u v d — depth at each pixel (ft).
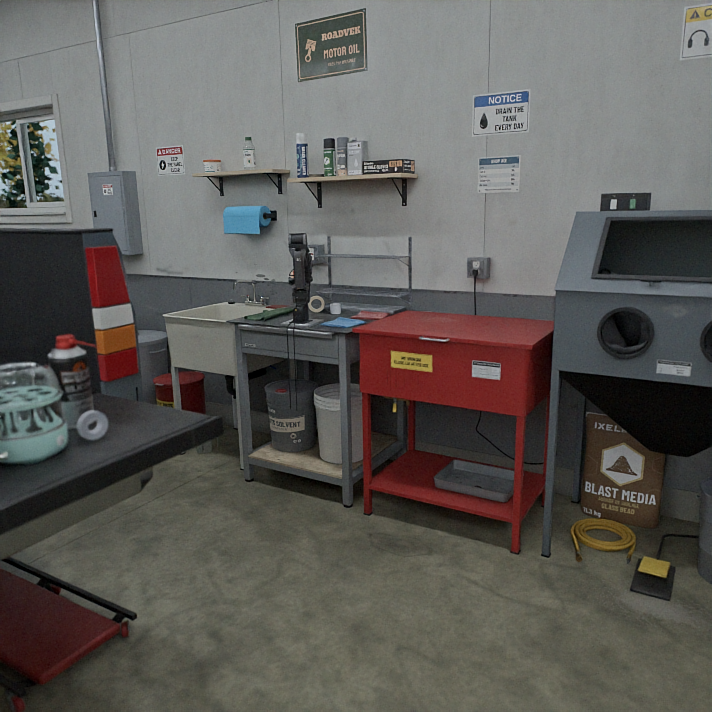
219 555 9.014
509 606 7.739
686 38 8.436
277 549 9.141
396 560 8.794
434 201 10.739
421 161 10.710
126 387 6.931
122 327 6.757
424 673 6.660
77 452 5.003
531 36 9.419
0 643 6.775
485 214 10.334
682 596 7.864
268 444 11.879
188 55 12.785
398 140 10.844
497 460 11.136
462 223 10.566
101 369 6.666
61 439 4.934
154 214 14.207
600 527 9.500
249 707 6.254
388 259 11.417
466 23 9.862
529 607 7.712
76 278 6.539
